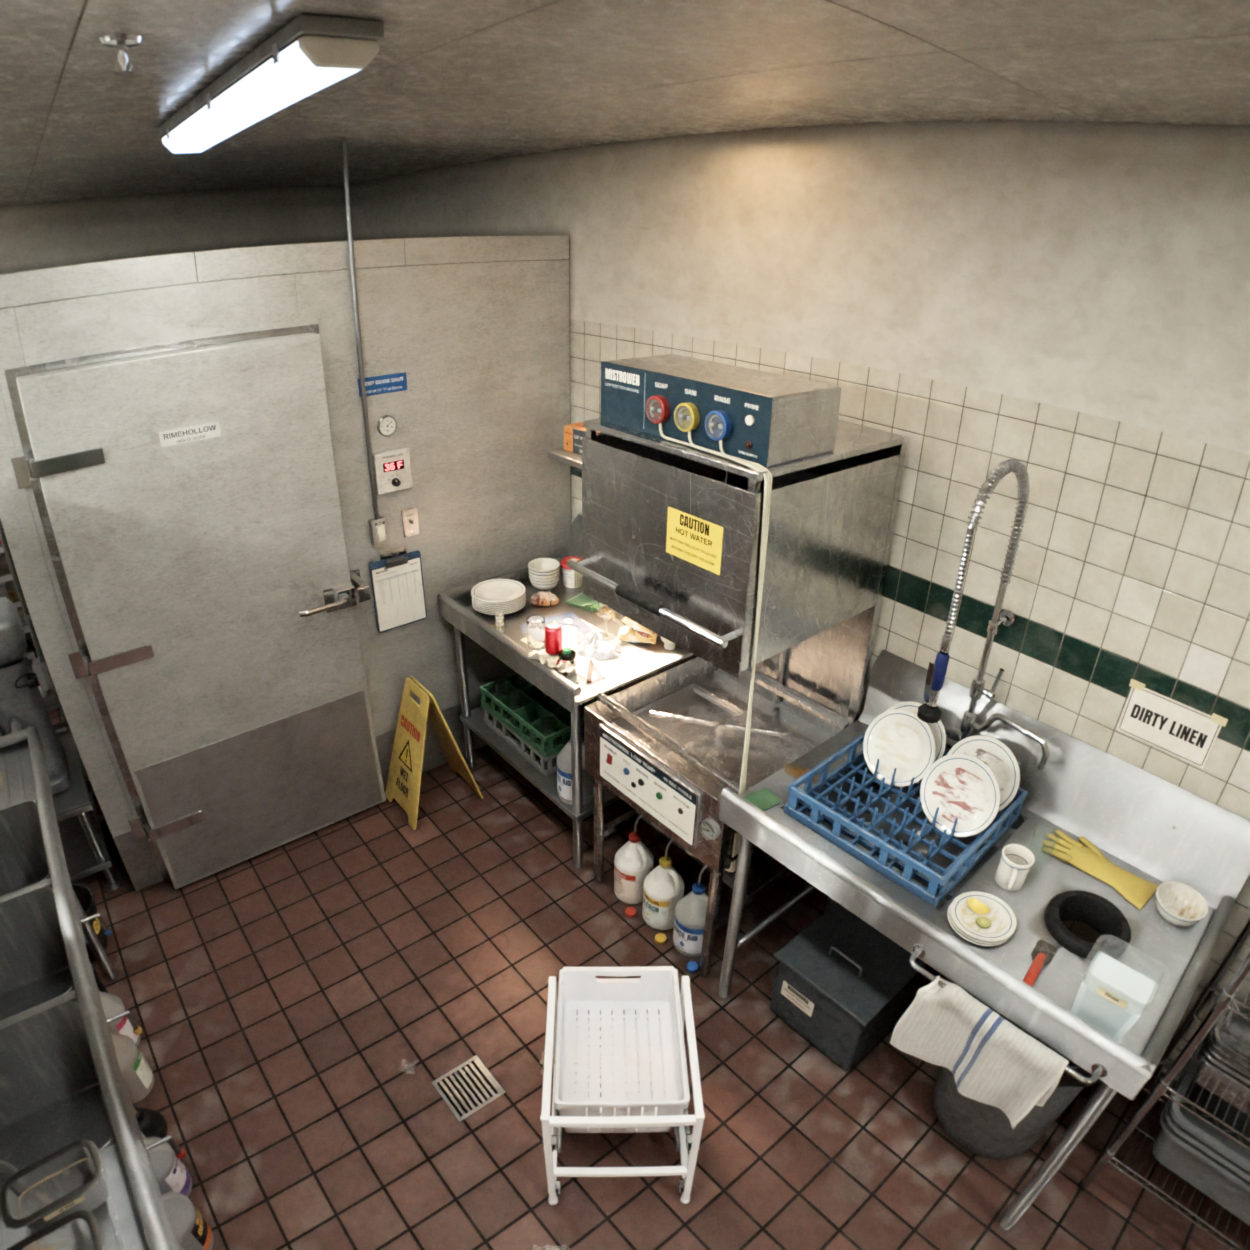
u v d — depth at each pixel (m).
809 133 2.168
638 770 2.526
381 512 3.060
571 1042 2.087
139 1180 1.151
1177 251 1.532
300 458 2.664
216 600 2.640
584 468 2.307
